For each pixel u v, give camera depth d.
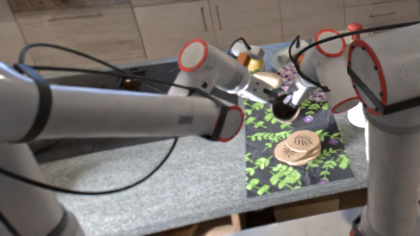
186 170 1.373
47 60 3.029
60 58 3.038
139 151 1.463
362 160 1.368
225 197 1.272
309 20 3.258
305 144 1.400
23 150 0.817
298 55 0.846
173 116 0.859
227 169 1.365
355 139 1.453
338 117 1.557
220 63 1.060
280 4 3.161
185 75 1.030
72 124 0.714
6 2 2.837
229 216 1.550
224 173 1.352
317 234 1.148
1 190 0.798
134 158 1.436
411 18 3.416
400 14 3.383
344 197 1.592
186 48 1.056
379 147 0.745
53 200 0.883
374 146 0.755
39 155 1.476
